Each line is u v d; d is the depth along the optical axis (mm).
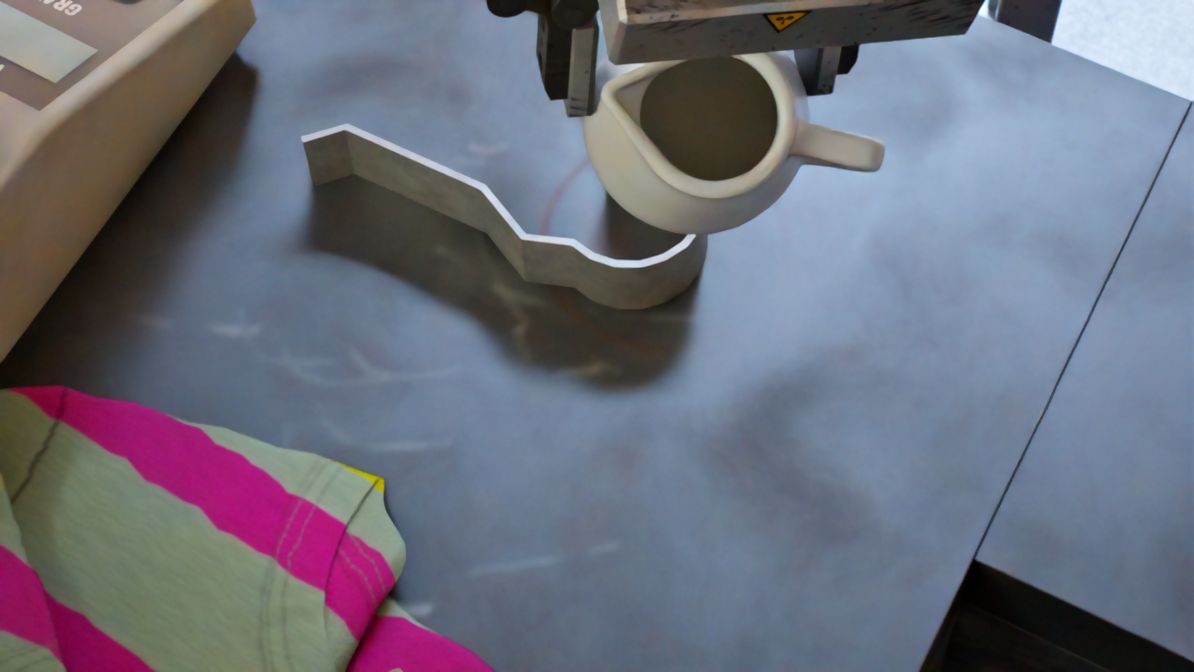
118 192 903
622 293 884
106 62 866
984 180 912
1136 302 885
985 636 890
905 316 887
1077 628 844
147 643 830
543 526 854
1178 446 857
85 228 892
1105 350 876
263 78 951
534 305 897
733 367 880
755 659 827
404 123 937
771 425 869
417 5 964
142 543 851
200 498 858
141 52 875
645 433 870
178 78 907
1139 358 874
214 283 908
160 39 883
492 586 845
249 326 898
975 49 941
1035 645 874
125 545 852
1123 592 832
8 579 835
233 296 905
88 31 877
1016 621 865
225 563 843
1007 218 904
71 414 880
